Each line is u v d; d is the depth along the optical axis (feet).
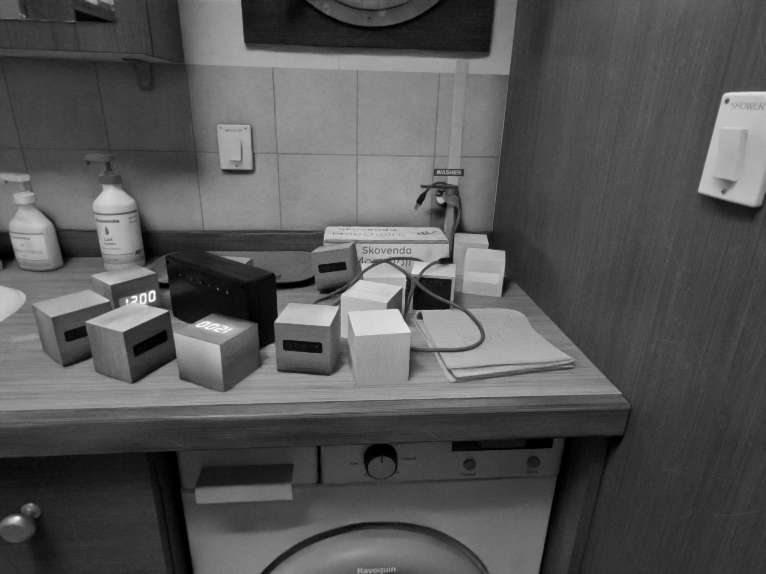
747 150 1.197
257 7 2.690
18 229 2.735
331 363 1.843
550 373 1.898
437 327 2.157
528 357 1.937
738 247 1.261
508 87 2.965
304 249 3.188
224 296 1.995
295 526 2.112
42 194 2.978
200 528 2.072
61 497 1.751
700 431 1.398
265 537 2.120
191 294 2.140
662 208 1.554
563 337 2.195
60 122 2.845
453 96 2.971
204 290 2.067
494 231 3.248
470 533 2.212
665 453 1.549
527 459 2.069
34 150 2.887
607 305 1.876
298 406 1.650
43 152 2.895
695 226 1.411
